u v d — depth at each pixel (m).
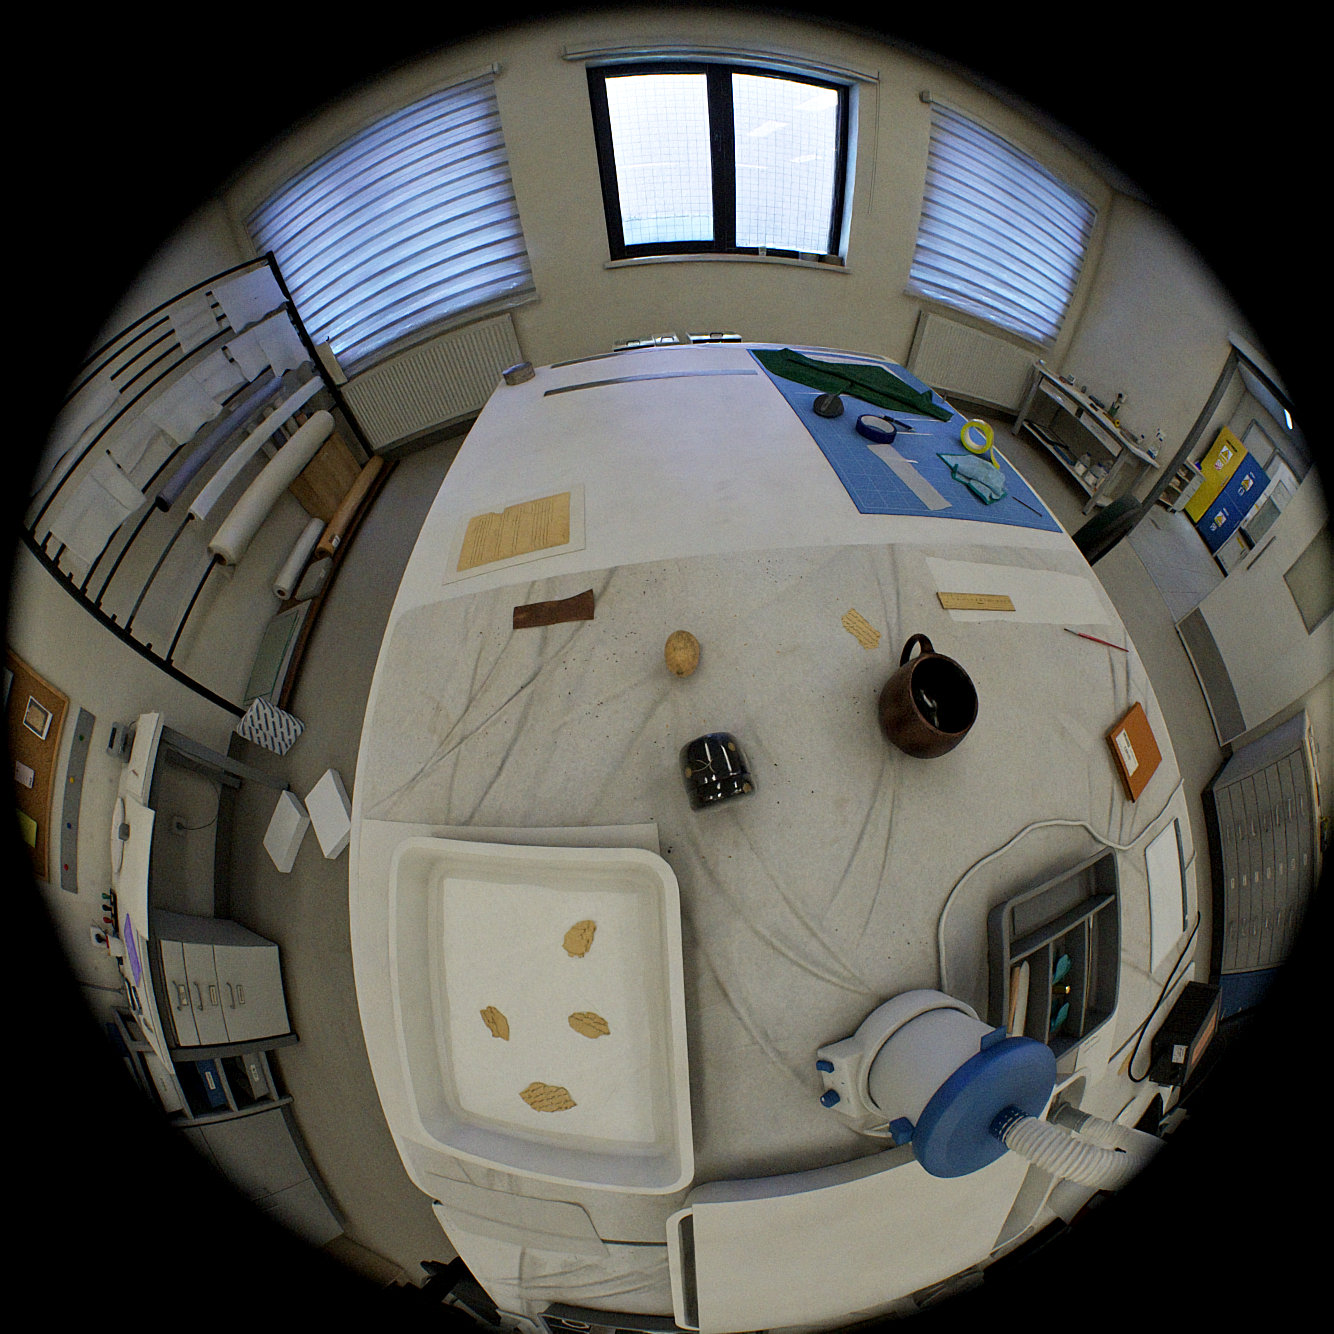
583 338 1.875
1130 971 0.185
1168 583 1.444
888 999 0.272
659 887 0.323
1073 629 0.450
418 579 0.560
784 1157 0.189
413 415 1.949
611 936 0.322
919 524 0.556
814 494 0.590
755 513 0.570
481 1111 0.215
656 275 1.538
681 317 1.821
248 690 1.297
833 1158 0.178
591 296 1.615
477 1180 0.154
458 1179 0.149
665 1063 0.256
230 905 0.845
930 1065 0.151
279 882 0.947
